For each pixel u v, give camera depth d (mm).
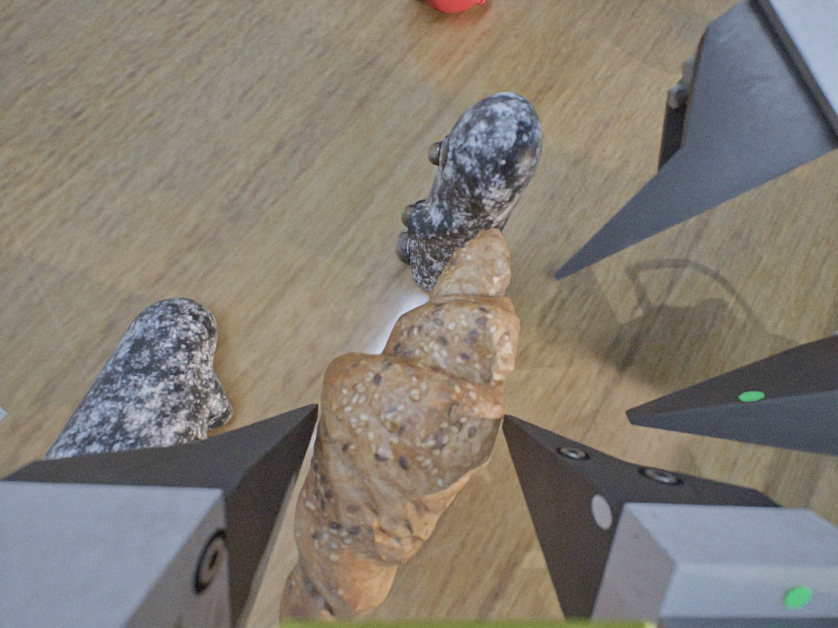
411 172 229
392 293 215
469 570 195
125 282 199
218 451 65
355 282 213
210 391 170
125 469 56
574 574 68
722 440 223
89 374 189
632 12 270
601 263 234
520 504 203
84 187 204
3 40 213
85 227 201
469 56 248
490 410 96
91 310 194
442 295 117
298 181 219
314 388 201
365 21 243
